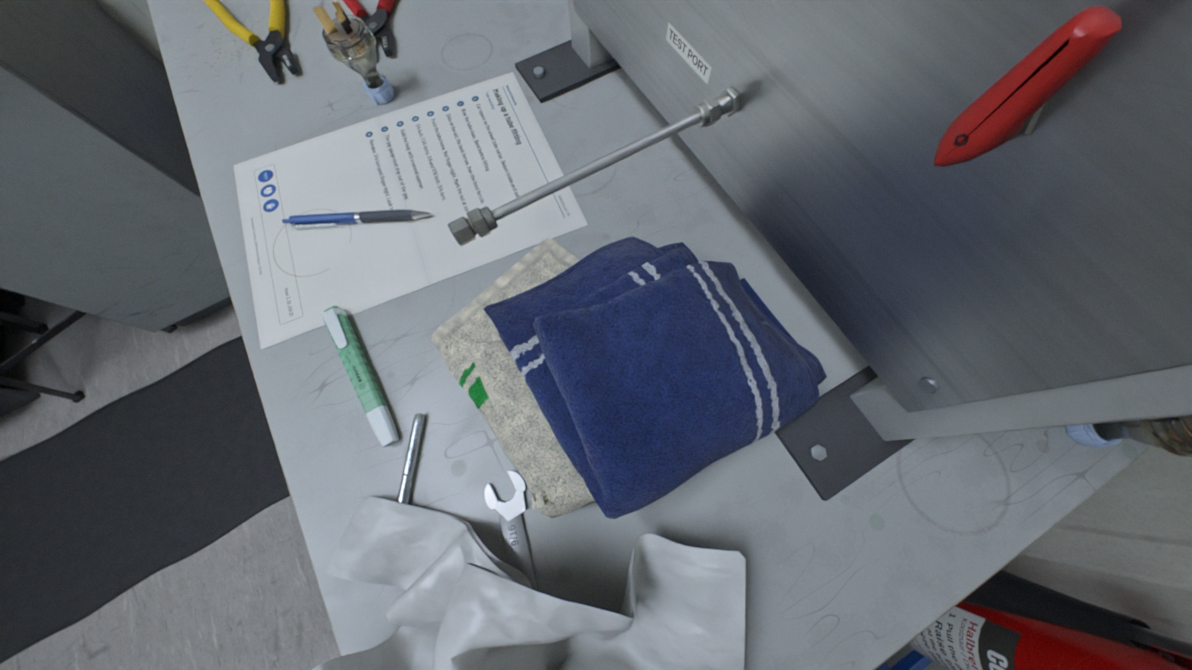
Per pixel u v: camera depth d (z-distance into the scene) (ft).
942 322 0.607
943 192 0.514
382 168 1.181
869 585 0.819
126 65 3.027
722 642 0.691
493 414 0.894
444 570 0.749
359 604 0.827
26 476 3.765
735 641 0.688
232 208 1.151
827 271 0.771
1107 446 0.862
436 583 0.741
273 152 1.210
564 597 0.824
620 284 0.859
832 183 0.660
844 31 0.522
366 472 0.911
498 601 0.562
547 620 0.566
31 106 2.189
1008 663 1.266
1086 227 0.406
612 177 1.155
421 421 0.926
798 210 0.758
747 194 0.869
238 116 1.264
